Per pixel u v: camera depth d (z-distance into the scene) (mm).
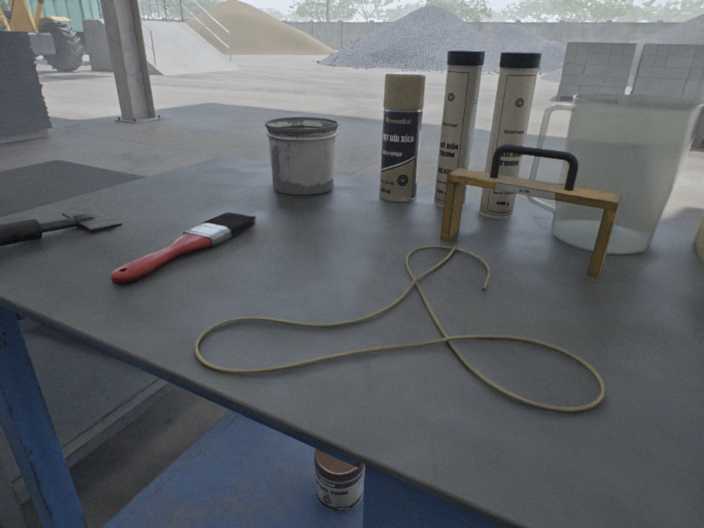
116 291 510
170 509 1005
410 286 520
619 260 603
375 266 576
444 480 299
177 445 1397
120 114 7033
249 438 1185
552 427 341
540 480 300
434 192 856
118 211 739
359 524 981
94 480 1284
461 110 710
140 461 1343
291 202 792
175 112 7295
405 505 358
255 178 921
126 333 439
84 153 4739
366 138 5663
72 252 599
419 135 768
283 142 784
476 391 375
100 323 454
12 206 1342
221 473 1089
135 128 6022
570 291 526
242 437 1188
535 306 495
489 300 505
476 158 4806
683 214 3342
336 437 329
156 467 1325
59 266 563
